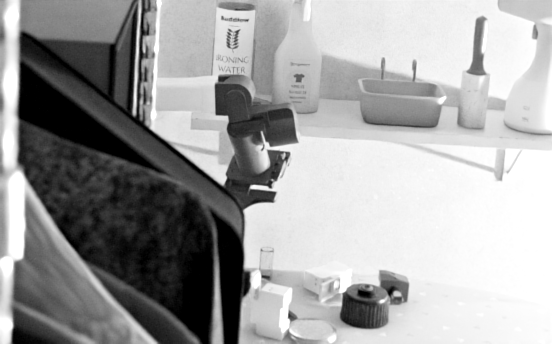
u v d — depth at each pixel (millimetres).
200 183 1097
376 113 2343
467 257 2587
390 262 2586
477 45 2349
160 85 2208
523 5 2328
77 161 938
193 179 1094
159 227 937
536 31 2363
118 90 1347
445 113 2462
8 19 432
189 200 956
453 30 2481
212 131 2517
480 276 2597
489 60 2496
